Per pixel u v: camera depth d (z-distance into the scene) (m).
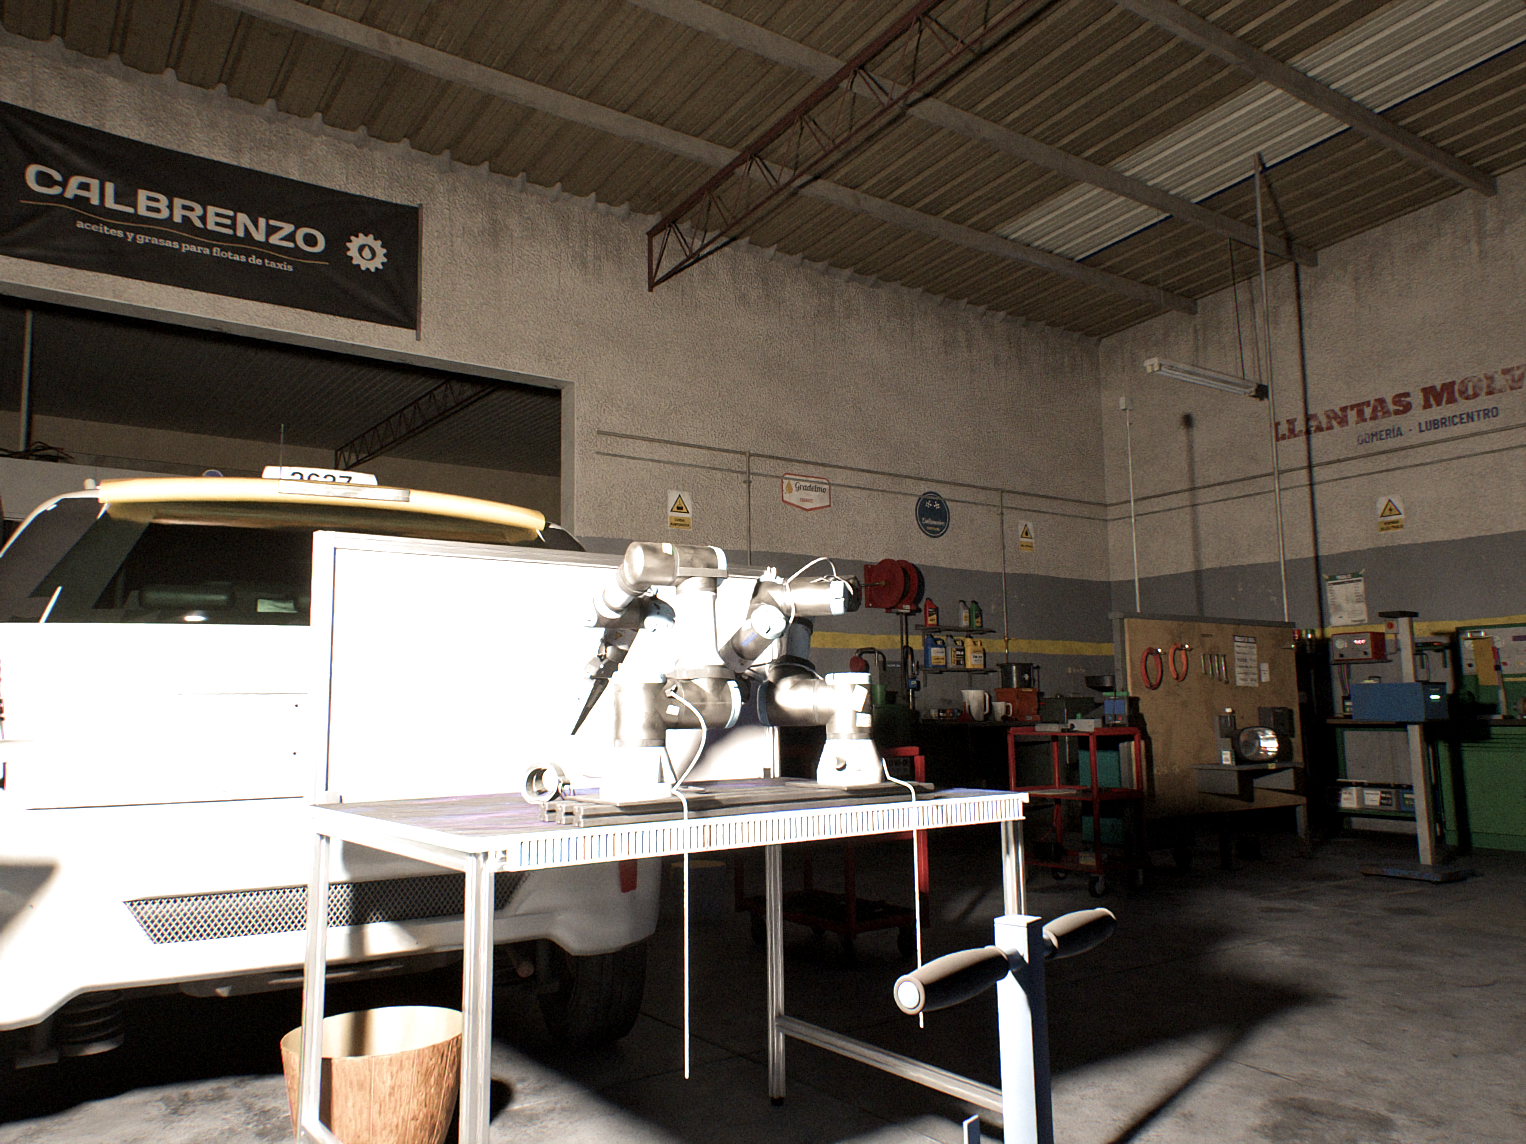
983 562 10.189
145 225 6.501
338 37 6.131
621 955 3.197
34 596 2.522
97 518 2.714
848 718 2.103
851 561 9.291
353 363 11.512
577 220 8.146
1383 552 9.061
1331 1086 2.966
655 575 1.915
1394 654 8.948
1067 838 8.548
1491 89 7.415
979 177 8.131
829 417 9.321
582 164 7.751
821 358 9.340
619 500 8.094
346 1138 2.311
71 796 2.434
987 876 6.652
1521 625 8.133
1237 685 7.078
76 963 2.391
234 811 2.543
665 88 6.901
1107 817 6.982
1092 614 10.984
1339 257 9.504
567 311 8.018
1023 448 10.667
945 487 10.014
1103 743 7.032
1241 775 6.997
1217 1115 2.757
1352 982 4.066
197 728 2.563
